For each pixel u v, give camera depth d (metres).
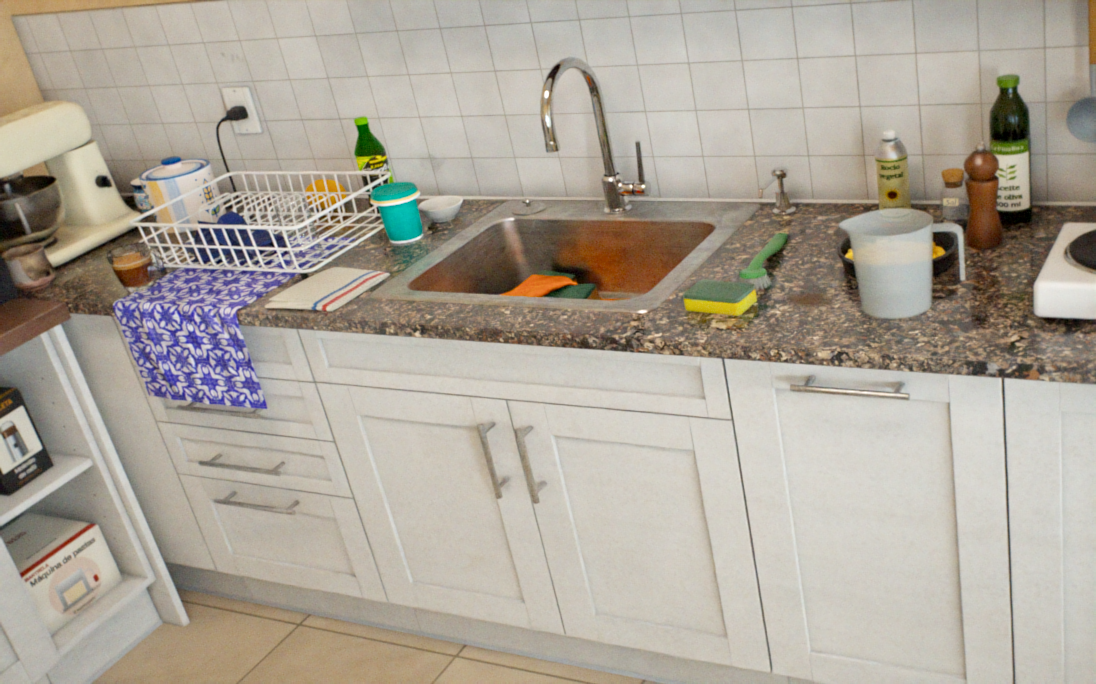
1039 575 1.953
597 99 2.433
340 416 2.452
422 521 2.520
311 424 2.503
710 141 2.459
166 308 2.444
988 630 2.049
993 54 2.149
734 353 1.934
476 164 2.724
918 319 1.906
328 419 2.472
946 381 1.849
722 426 2.067
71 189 2.893
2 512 2.580
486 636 2.712
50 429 2.755
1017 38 2.119
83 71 3.082
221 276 2.559
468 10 2.539
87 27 3.002
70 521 2.857
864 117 2.302
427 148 2.758
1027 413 1.820
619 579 2.365
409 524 2.542
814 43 2.271
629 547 2.311
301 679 2.731
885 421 1.938
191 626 2.972
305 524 2.687
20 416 2.652
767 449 2.052
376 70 2.710
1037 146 2.196
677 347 1.974
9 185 2.767
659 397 2.093
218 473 2.713
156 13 2.890
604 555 2.349
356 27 2.675
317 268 2.463
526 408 2.233
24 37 3.108
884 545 2.061
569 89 2.533
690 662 2.482
